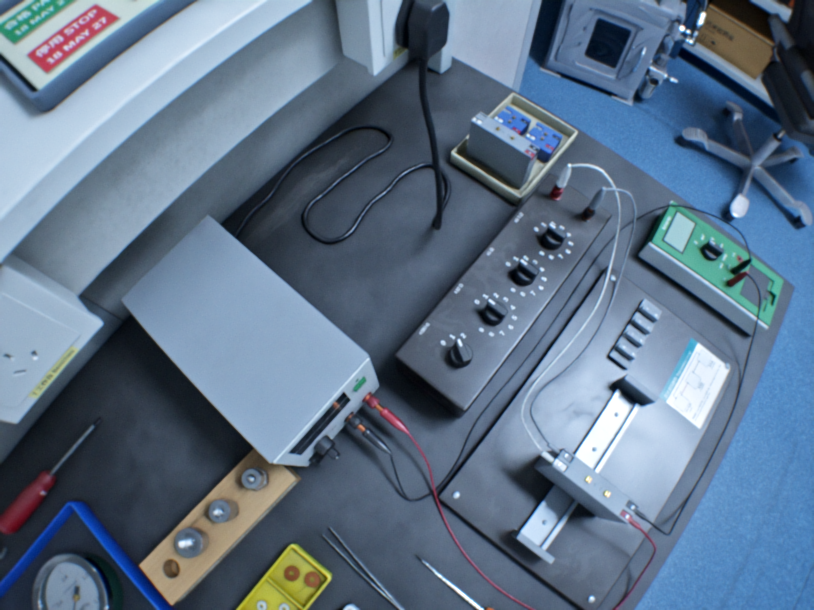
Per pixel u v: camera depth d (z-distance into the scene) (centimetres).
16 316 19.3
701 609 114.7
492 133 59.2
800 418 134.7
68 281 25.0
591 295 58.1
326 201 64.5
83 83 17.9
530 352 56.7
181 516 49.5
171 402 54.4
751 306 54.4
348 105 70.5
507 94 72.1
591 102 182.7
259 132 58.6
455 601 46.6
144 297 43.2
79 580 43.1
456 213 63.8
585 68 176.8
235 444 52.7
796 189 169.6
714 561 119.7
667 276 60.4
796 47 114.6
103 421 53.3
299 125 64.3
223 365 40.8
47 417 53.3
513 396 54.8
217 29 18.8
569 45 170.4
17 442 52.4
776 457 130.4
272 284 43.6
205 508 47.4
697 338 56.0
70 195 21.8
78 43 17.8
